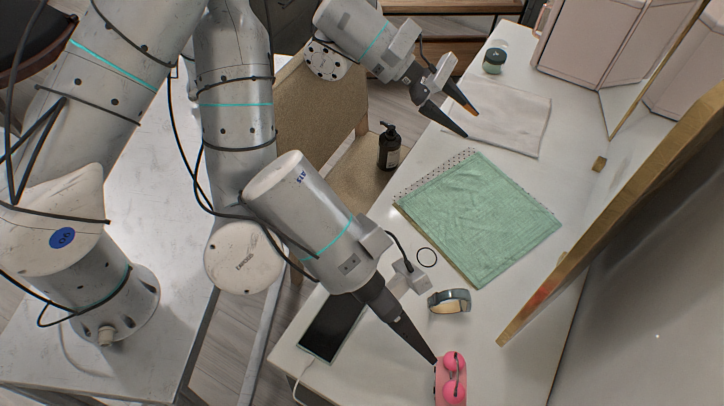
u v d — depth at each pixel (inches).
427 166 42.65
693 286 19.59
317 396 34.75
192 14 21.75
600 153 44.68
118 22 20.09
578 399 26.21
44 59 73.42
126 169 41.69
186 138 44.17
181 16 21.31
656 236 26.51
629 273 27.90
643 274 25.65
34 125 19.81
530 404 31.14
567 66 48.94
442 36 93.37
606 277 31.97
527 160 43.70
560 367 32.41
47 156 20.15
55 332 33.10
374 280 25.81
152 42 20.86
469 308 32.78
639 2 41.38
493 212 39.81
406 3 76.05
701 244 20.71
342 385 31.20
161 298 34.92
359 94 52.47
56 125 20.09
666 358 18.92
